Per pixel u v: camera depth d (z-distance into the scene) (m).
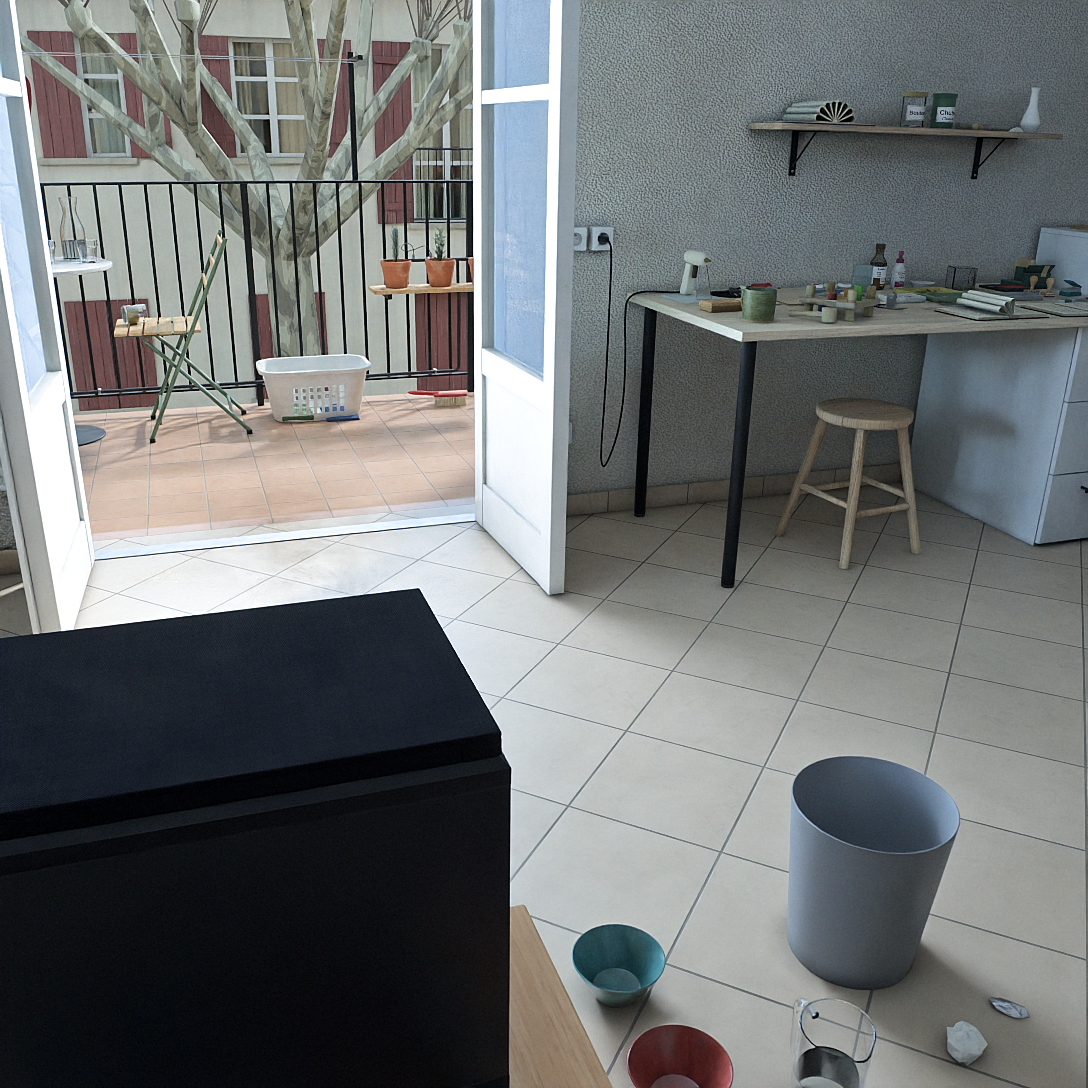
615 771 2.105
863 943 1.520
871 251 3.544
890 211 3.512
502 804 0.422
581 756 2.155
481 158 2.954
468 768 0.412
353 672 0.456
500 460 3.166
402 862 0.416
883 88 3.337
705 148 3.216
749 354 2.718
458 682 0.449
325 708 0.427
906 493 3.191
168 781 0.376
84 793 0.368
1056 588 3.010
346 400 4.625
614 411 3.445
